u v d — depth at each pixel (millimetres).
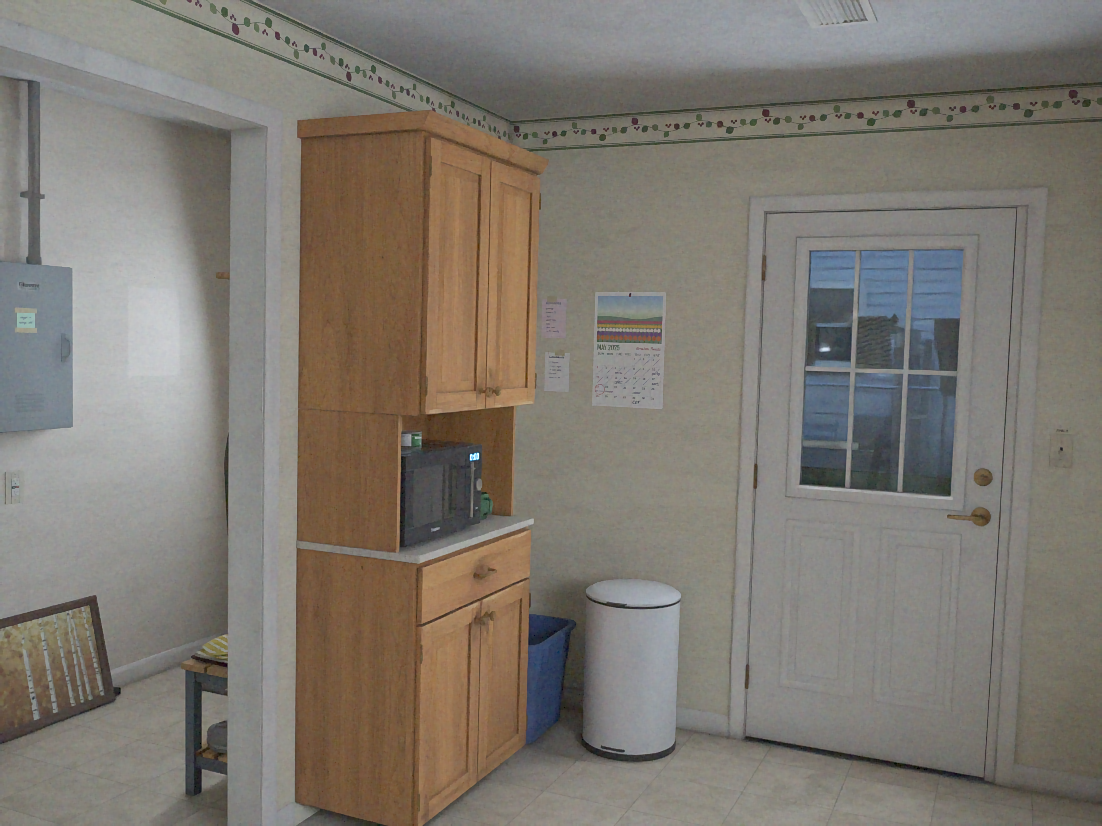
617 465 4174
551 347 4266
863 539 3798
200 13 2653
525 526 3592
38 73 2343
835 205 3767
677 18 2902
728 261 3948
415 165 2896
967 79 3450
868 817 3362
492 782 3557
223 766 3330
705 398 4011
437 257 2956
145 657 4540
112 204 4247
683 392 4046
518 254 3433
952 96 3596
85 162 4112
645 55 3282
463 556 3191
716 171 3949
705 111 3954
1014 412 3566
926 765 3746
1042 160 3492
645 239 4078
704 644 4063
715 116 3939
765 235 3893
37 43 2209
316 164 3031
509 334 3403
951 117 3601
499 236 3311
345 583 3064
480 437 3700
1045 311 3512
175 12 2576
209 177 4747
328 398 3056
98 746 3762
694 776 3653
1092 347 3459
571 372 4235
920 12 2787
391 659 3012
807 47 3143
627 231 4106
